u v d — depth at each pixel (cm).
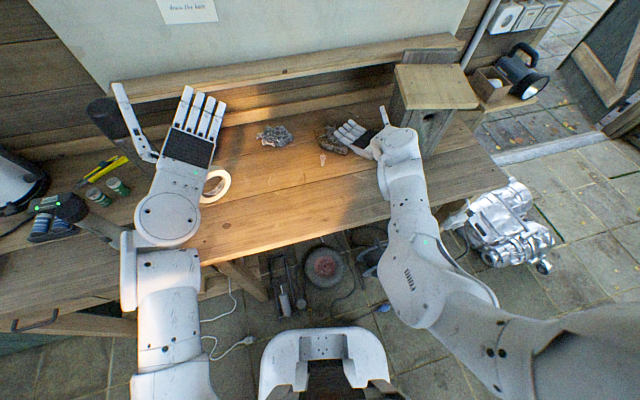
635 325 15.0
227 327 137.7
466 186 79.4
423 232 42.1
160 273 34.2
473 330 26.5
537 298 147.4
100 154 84.0
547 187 187.1
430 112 67.3
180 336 33.1
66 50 61.3
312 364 79.7
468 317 27.8
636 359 15.4
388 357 131.7
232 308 142.6
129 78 68.1
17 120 71.5
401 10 72.9
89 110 56.2
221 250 67.9
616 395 16.2
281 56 74.5
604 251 162.5
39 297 61.4
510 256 141.4
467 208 91.7
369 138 69.2
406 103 61.4
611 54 208.9
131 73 67.3
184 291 35.6
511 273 154.6
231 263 82.7
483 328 26.0
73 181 78.5
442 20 79.0
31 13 54.3
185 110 45.2
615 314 16.5
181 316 34.1
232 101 85.0
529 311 143.8
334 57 74.4
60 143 79.6
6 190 68.4
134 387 30.4
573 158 201.7
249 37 67.8
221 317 140.2
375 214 74.0
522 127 218.2
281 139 86.1
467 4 76.9
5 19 54.0
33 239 66.0
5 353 121.2
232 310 141.1
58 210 52.2
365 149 67.5
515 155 201.7
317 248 154.9
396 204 48.8
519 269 155.9
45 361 128.9
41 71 63.4
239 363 129.5
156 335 32.1
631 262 159.1
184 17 60.2
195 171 43.3
